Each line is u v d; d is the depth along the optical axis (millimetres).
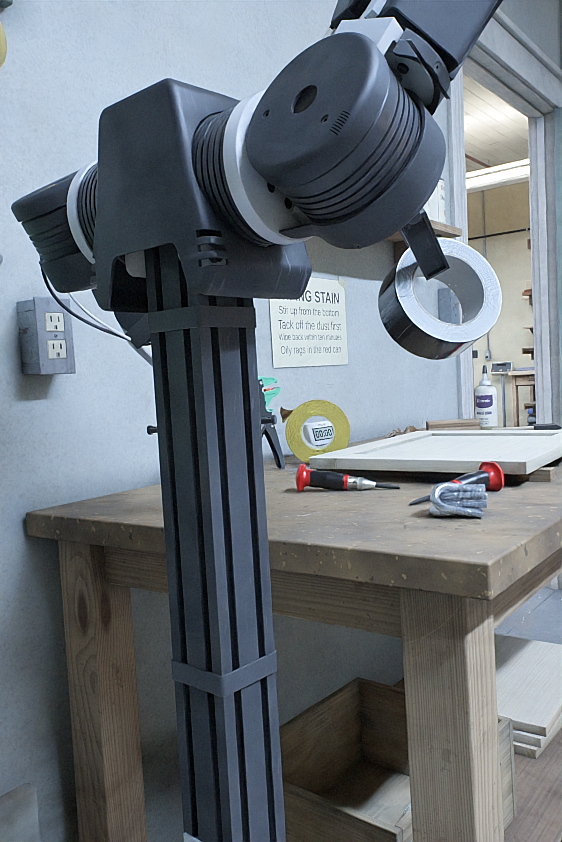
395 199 461
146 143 537
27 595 1078
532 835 1164
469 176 6699
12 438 1059
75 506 1084
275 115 467
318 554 759
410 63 462
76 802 1148
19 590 1068
